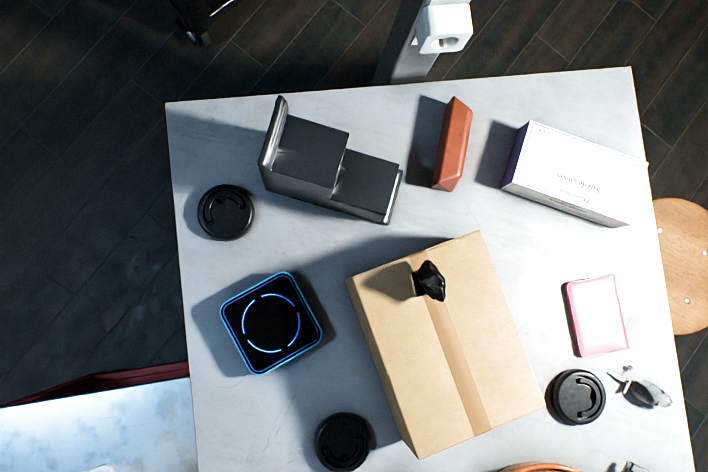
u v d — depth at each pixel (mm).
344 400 1087
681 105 2093
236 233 1072
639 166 1121
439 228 1136
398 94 1152
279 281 1055
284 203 1109
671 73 2100
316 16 1982
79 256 1829
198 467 1049
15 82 1858
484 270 991
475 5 2046
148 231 1858
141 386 1154
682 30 2121
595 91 1197
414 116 1152
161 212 1868
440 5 865
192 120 1105
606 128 1192
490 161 1159
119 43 1904
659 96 2087
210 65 1928
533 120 1177
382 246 1121
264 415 1069
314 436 1067
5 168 1830
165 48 1918
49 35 1883
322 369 1088
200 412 1058
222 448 1056
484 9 2048
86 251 1833
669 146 2073
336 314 1100
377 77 1275
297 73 1957
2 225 1814
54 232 1828
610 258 1167
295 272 1099
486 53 2033
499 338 983
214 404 1062
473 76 2021
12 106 1850
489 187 1154
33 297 1804
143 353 1822
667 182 2060
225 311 1040
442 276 907
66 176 1848
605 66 2076
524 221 1155
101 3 1910
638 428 1140
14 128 1844
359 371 1094
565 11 2079
